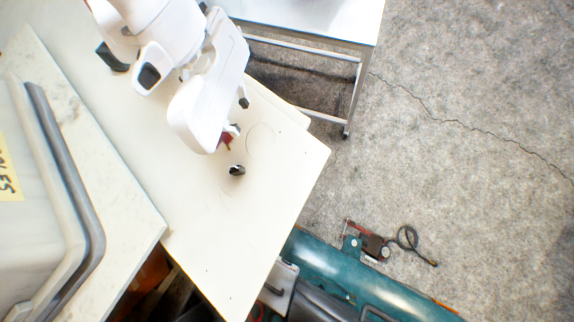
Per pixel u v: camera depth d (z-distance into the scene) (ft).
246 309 1.544
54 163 1.646
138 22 0.817
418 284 4.290
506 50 4.655
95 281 1.605
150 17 0.809
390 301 2.540
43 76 2.048
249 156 1.721
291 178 1.630
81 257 1.465
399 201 4.586
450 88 4.747
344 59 4.626
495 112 4.509
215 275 1.624
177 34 0.874
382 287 2.608
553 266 3.942
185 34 0.891
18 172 1.464
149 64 0.907
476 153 4.457
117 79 2.102
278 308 2.384
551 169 4.175
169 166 1.844
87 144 1.820
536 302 3.908
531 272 3.989
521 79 4.514
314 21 2.482
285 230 1.579
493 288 4.058
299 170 1.628
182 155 1.837
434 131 4.671
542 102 4.378
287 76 5.527
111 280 1.582
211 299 1.602
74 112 1.903
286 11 2.573
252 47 5.856
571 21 4.505
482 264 4.147
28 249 1.264
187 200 1.763
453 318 2.458
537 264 3.990
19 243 1.242
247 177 1.697
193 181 1.779
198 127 1.012
